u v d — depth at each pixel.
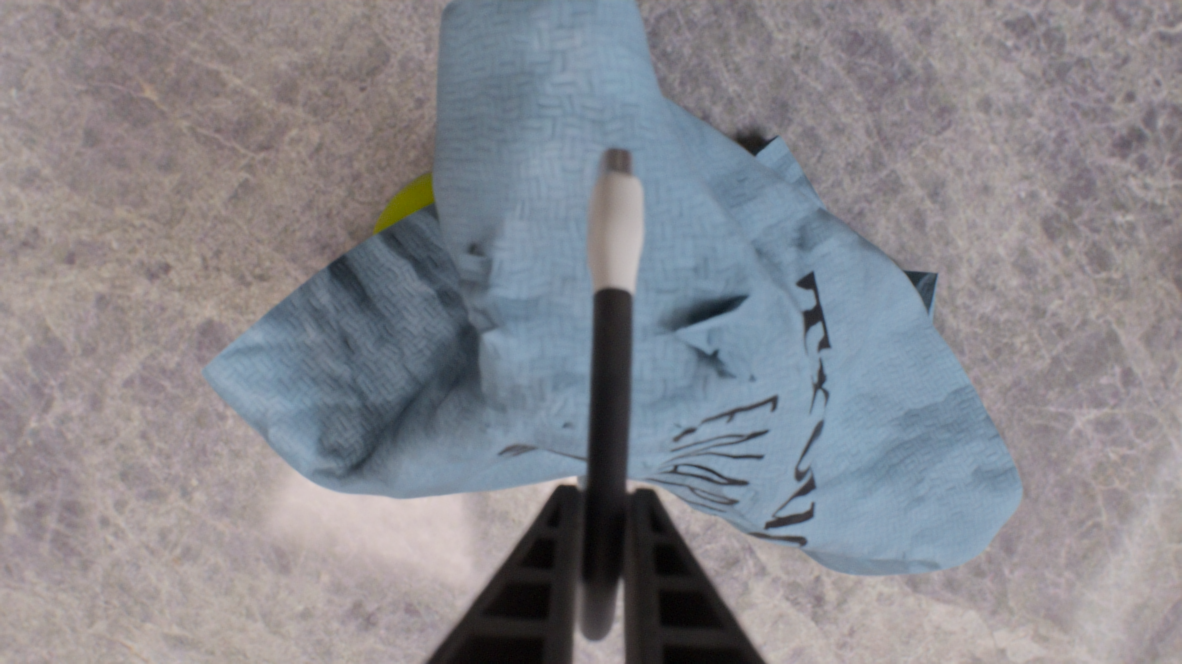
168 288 0.362
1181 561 0.391
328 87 0.351
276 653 0.387
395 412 0.266
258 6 0.345
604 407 0.123
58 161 0.353
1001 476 0.296
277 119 0.352
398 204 0.309
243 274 0.361
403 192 0.313
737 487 0.230
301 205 0.358
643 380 0.189
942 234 0.366
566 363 0.187
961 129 0.359
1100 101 0.359
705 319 0.187
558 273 0.184
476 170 0.186
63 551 0.378
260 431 0.263
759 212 0.227
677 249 0.183
